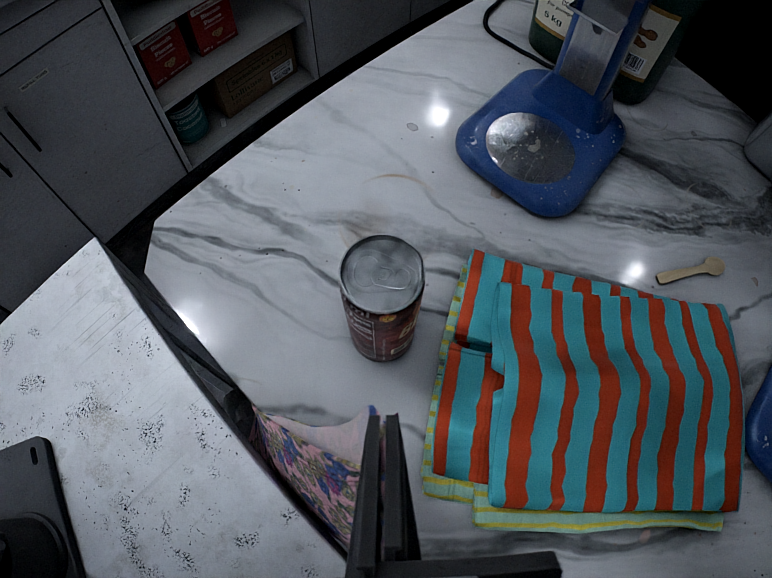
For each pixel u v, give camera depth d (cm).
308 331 41.0
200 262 43.3
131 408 35.2
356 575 16.5
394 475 15.4
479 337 38.6
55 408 34.8
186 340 59.5
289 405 38.7
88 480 32.8
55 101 88.3
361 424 21.3
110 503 32.3
